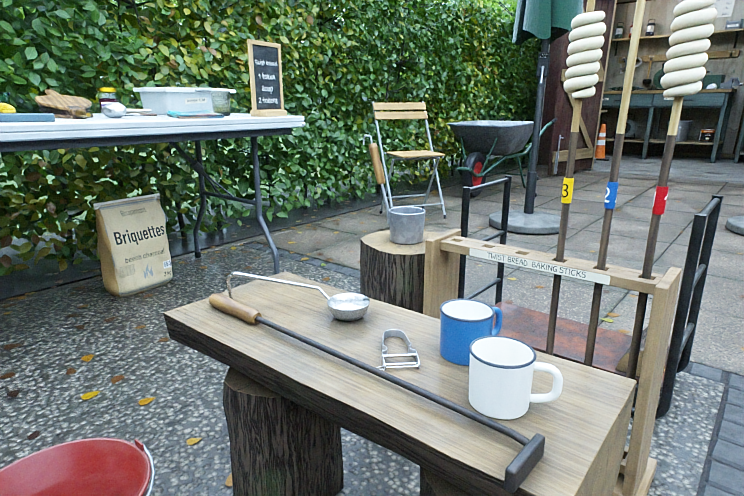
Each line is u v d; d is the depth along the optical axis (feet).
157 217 7.307
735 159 20.856
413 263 4.212
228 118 6.287
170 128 5.651
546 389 2.334
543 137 19.918
